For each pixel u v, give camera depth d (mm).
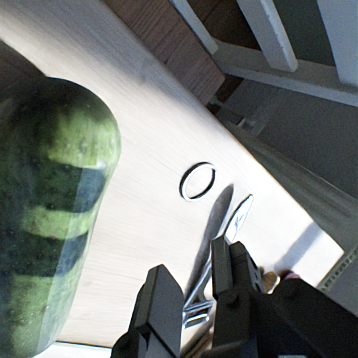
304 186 893
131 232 234
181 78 556
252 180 287
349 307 832
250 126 1182
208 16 1059
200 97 600
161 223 247
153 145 205
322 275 550
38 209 124
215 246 142
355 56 374
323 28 896
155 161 212
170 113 200
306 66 479
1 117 114
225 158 251
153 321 126
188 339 380
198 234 282
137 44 166
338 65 407
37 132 113
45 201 122
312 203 866
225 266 126
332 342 78
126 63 168
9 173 116
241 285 119
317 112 1082
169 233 259
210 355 88
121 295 265
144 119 191
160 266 154
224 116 1265
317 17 873
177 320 144
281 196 331
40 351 165
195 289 317
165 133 205
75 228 136
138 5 455
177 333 138
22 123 113
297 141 1082
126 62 167
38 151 113
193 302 331
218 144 238
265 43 463
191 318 342
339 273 818
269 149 996
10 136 112
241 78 1276
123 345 116
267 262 395
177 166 226
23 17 133
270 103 1174
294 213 368
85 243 151
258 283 127
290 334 97
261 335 102
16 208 123
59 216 128
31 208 123
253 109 1202
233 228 287
